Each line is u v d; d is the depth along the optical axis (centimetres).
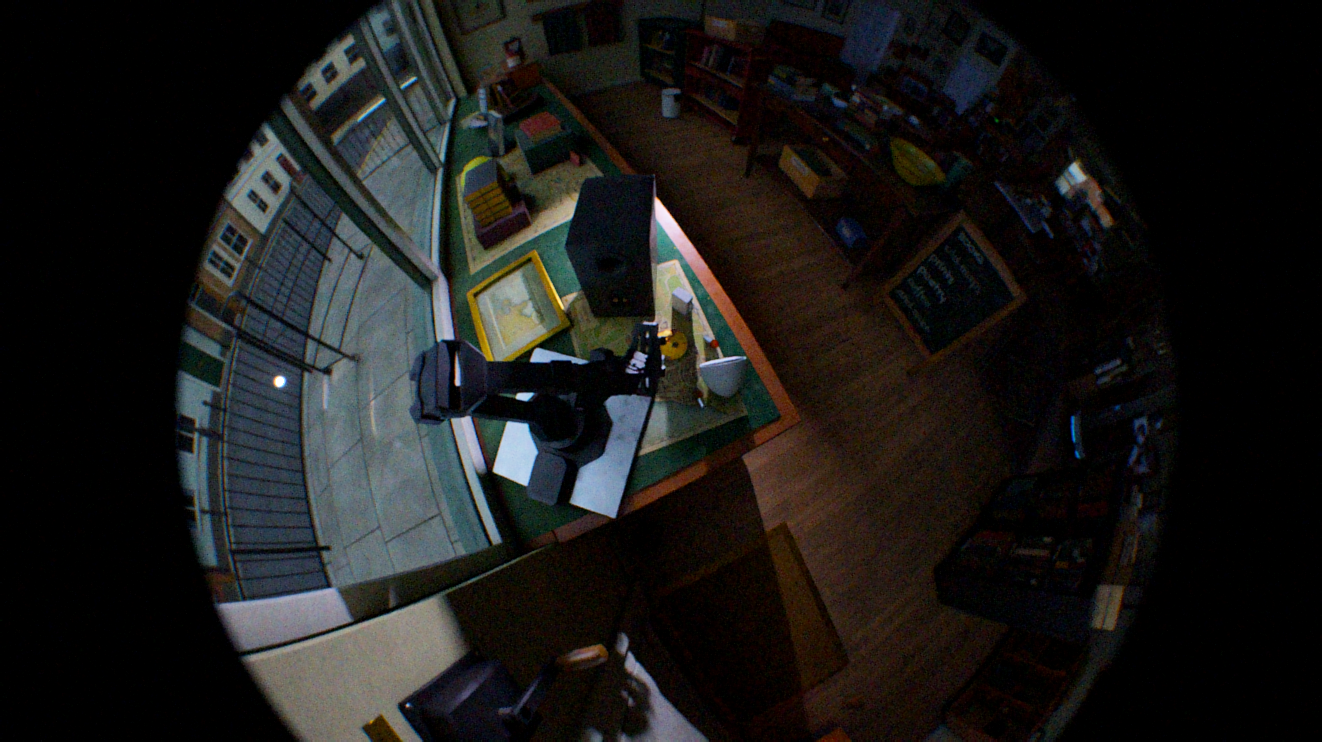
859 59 216.9
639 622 92.7
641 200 56.4
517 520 70.2
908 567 125.4
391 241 56.2
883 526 130.7
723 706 108.2
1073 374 148.4
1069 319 190.4
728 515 131.5
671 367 79.9
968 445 141.1
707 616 120.5
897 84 162.6
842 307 156.6
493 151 102.4
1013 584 65.4
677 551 127.6
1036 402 151.1
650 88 220.2
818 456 138.1
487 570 51.7
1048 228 159.8
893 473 136.8
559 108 115.2
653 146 186.4
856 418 142.6
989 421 145.3
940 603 119.0
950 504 133.0
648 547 117.8
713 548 128.2
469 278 85.8
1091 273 135.4
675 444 75.8
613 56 182.4
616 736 36.0
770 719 105.6
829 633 117.9
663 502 132.2
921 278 115.0
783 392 79.6
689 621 119.8
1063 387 159.2
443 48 73.6
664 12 136.2
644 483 73.5
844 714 103.9
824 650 115.6
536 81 126.1
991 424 144.9
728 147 188.7
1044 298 187.9
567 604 56.2
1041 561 59.3
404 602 26.5
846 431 141.0
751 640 117.7
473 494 65.5
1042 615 43.0
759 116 127.5
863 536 129.7
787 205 173.9
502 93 95.1
